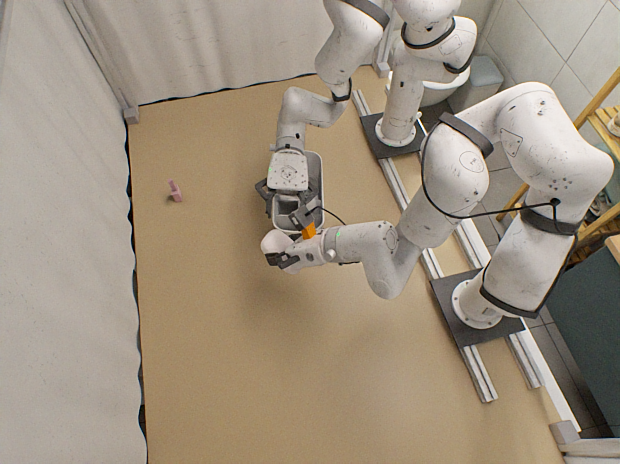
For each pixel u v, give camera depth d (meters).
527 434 0.894
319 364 0.967
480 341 0.955
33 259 0.628
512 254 0.619
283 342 0.992
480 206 2.233
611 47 1.654
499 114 0.572
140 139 1.301
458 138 0.583
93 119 1.034
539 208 0.606
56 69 0.880
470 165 0.553
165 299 1.046
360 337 0.997
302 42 1.328
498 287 0.686
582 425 1.714
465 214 0.595
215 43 1.254
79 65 1.038
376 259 0.738
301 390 0.939
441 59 0.916
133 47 1.198
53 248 0.689
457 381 0.947
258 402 0.928
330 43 0.793
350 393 0.936
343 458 0.874
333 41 0.783
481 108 0.583
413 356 0.975
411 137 1.240
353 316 1.022
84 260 0.802
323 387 0.942
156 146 1.287
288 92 0.949
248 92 1.399
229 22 1.196
